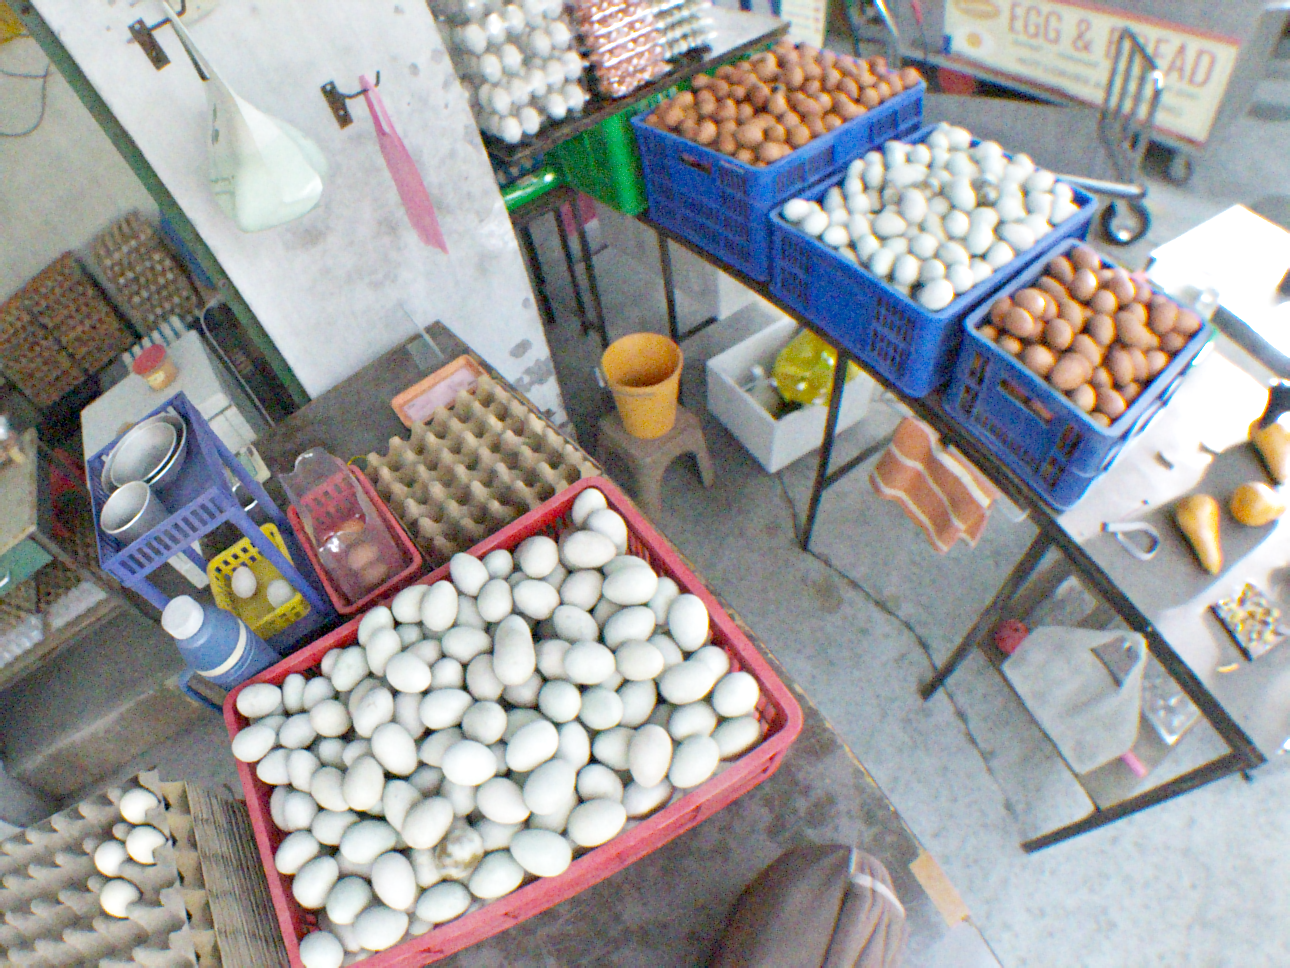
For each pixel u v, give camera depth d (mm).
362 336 1442
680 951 557
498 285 1446
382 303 1399
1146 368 439
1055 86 1300
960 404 740
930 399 799
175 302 3111
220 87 808
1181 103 830
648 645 615
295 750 763
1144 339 445
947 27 1631
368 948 592
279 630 1077
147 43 929
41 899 691
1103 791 595
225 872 744
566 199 1657
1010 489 668
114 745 2183
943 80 1843
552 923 650
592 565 720
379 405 1316
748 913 419
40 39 901
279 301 1330
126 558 823
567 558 742
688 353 2032
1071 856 710
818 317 981
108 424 1876
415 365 1332
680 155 1143
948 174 733
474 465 1097
